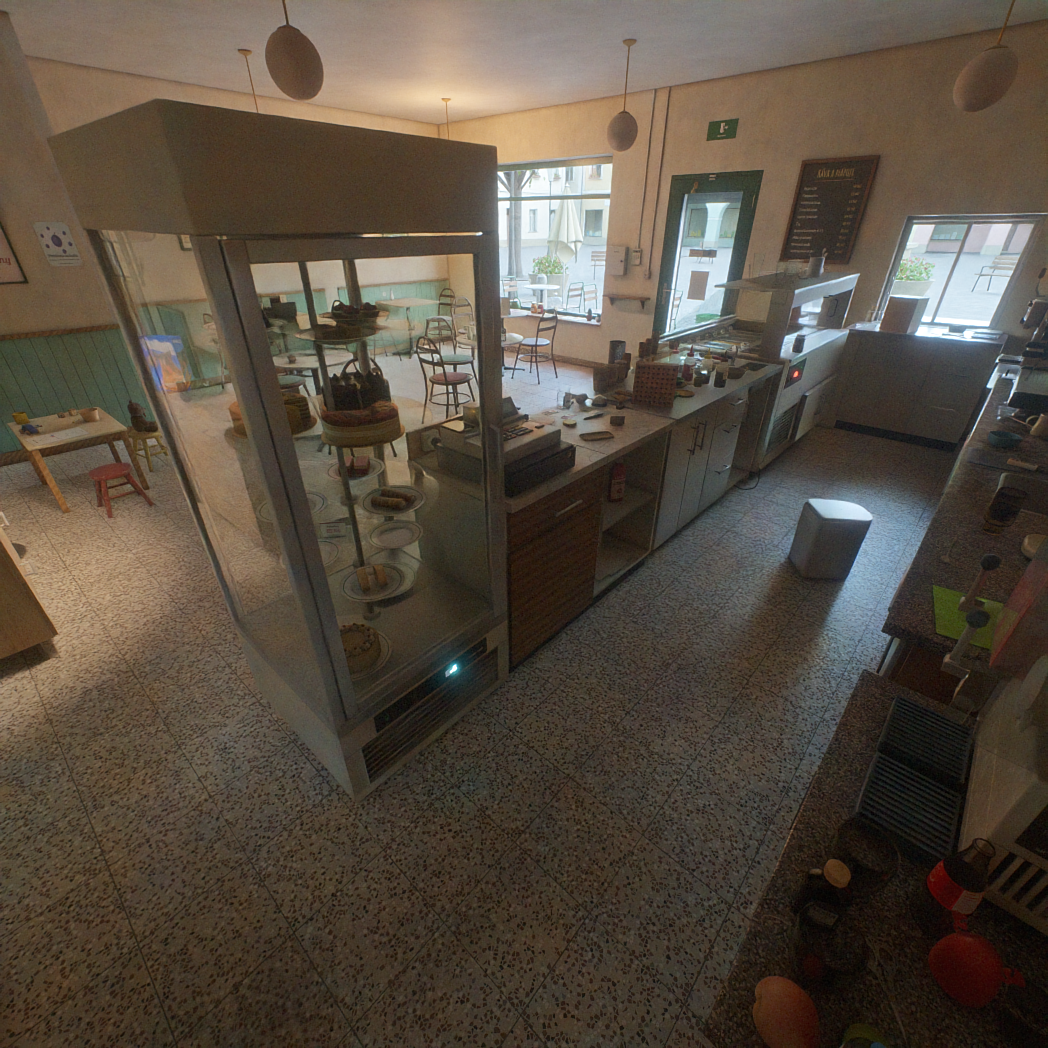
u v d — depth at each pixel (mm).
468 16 3482
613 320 6672
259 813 1774
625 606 2723
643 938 1468
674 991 1370
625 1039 1291
